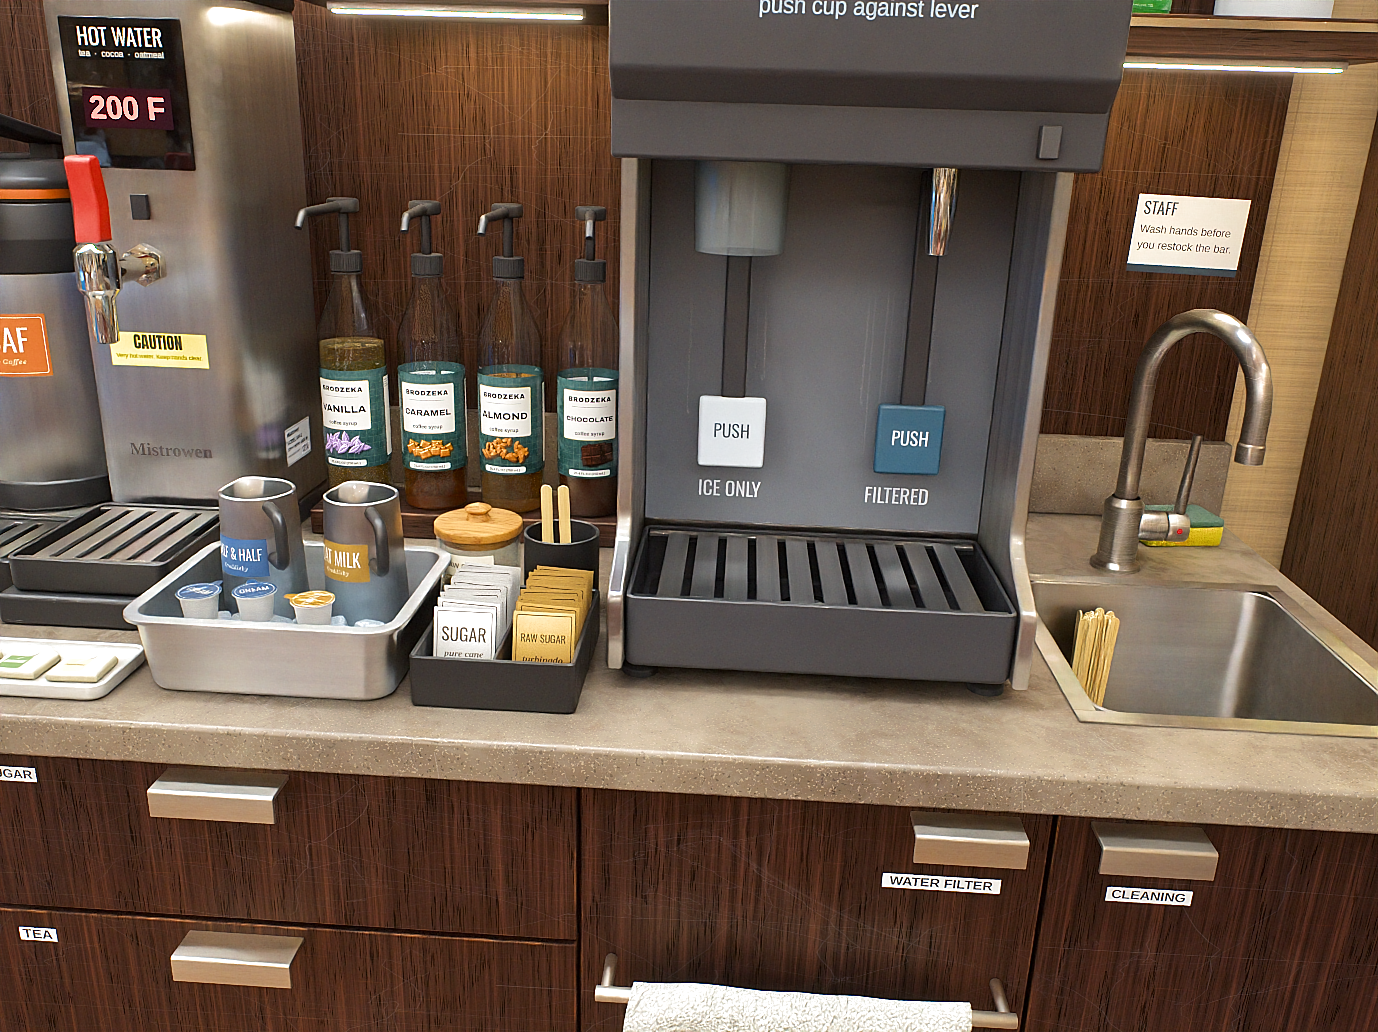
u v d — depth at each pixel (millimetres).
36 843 940
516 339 1430
